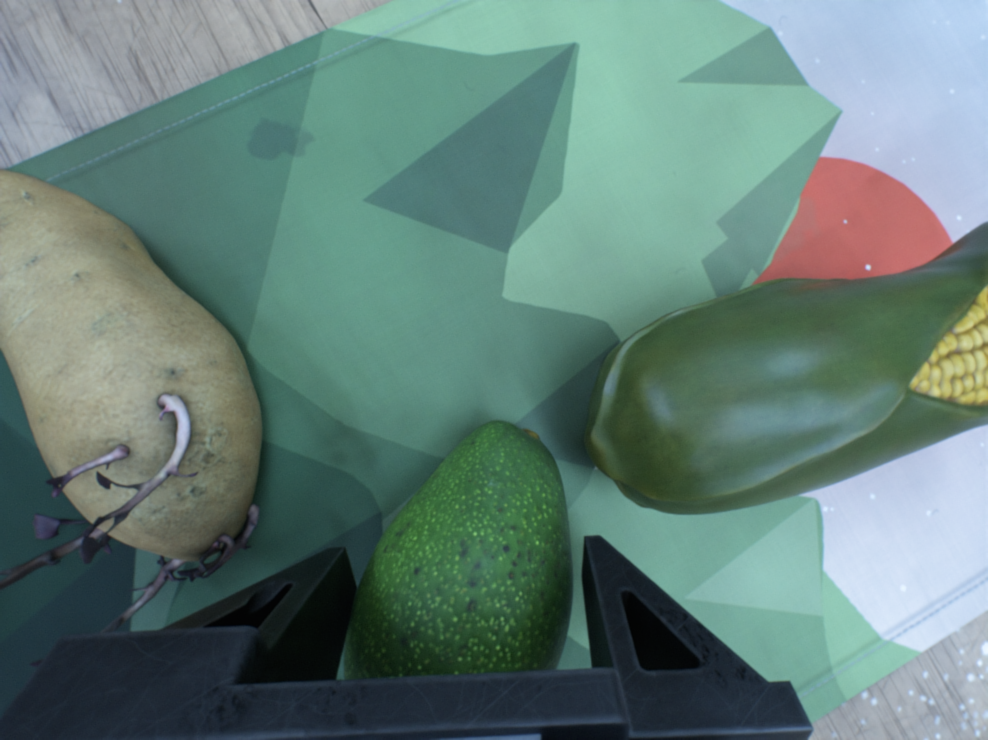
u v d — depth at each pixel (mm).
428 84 182
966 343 124
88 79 177
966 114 194
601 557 120
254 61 178
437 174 179
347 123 178
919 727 176
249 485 145
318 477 167
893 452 127
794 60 191
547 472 140
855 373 117
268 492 166
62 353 118
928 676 178
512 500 128
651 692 92
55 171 171
